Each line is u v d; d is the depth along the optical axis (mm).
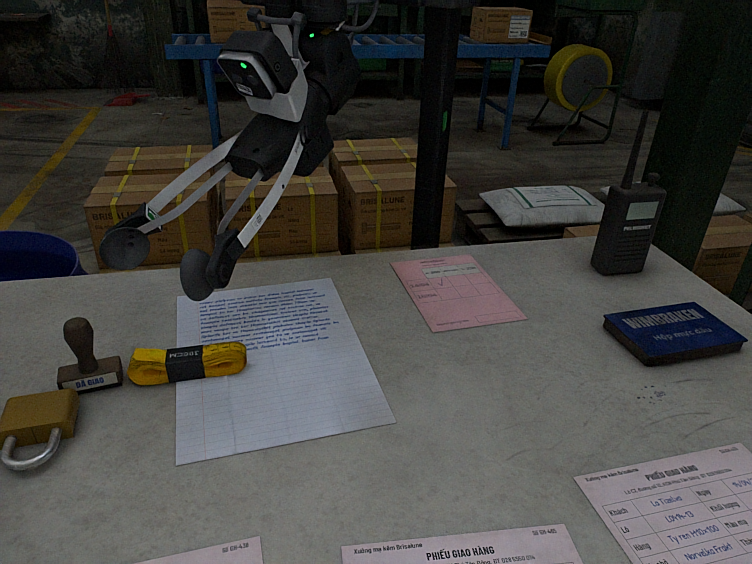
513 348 539
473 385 491
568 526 372
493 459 419
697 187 824
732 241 1765
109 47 4457
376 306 595
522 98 4947
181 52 2943
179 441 424
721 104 761
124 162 1700
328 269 661
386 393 478
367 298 608
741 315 601
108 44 4453
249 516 371
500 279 653
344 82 546
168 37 4326
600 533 368
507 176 3184
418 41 3462
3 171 3019
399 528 367
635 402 478
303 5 509
